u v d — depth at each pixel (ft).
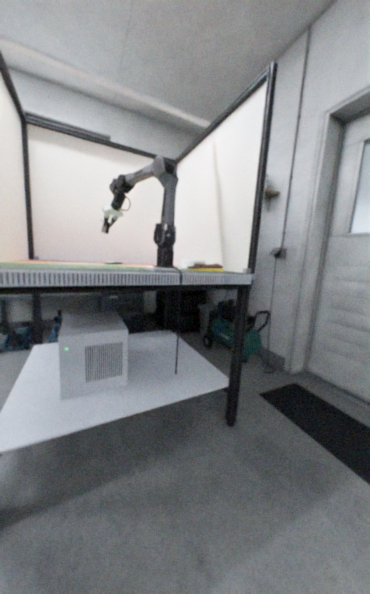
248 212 3.368
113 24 5.015
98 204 5.105
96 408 2.918
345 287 4.781
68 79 6.656
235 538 2.172
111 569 1.913
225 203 3.892
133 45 5.487
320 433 3.576
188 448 3.186
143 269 2.900
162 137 8.670
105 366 3.272
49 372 3.743
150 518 2.303
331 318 5.062
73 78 6.608
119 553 2.019
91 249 5.196
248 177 3.354
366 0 3.906
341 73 4.298
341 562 2.035
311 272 5.150
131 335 5.726
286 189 5.497
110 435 3.347
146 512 2.356
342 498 2.601
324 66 4.595
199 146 4.688
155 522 2.271
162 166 2.515
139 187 5.480
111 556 1.996
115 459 2.954
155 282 2.430
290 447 3.294
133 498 2.487
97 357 3.192
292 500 2.551
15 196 3.711
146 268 2.807
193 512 2.378
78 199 4.897
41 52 2.867
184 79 6.439
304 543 2.161
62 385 3.029
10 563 1.918
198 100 7.252
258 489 2.656
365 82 3.939
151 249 5.899
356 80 4.067
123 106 7.723
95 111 7.493
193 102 7.355
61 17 4.923
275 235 5.834
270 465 2.982
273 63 2.790
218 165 4.066
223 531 2.224
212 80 6.424
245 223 3.433
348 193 4.701
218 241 4.110
